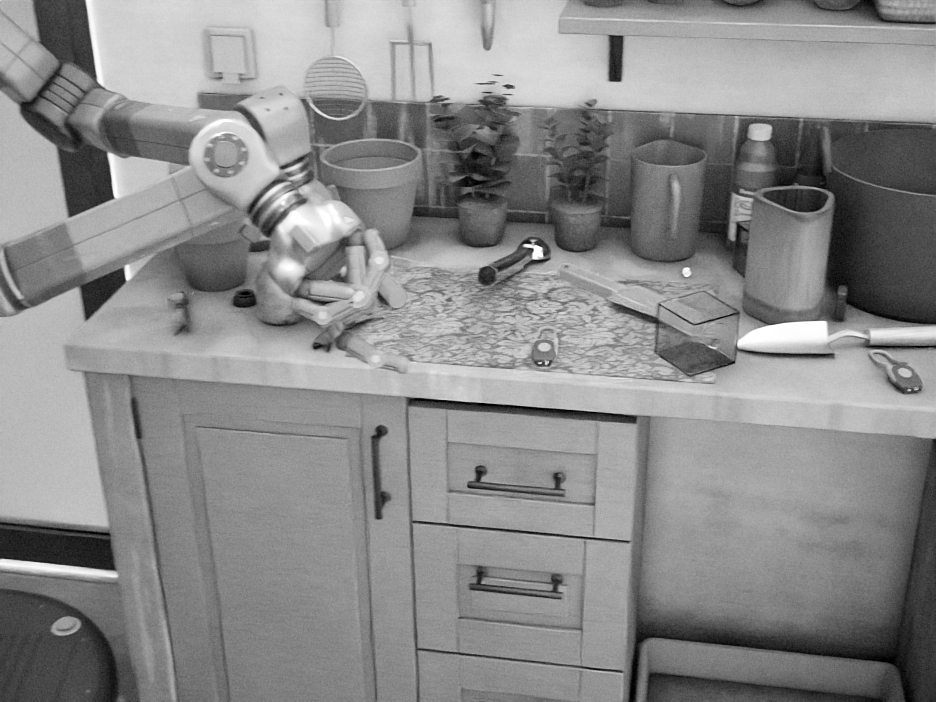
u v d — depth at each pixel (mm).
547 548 1851
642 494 2210
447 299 1920
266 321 1847
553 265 2032
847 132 2030
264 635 2026
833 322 1841
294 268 1328
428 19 2076
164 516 1950
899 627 2444
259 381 1778
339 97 2163
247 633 2030
